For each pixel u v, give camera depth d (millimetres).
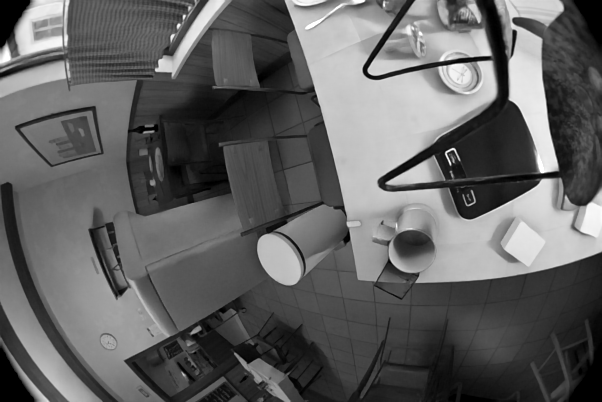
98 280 1415
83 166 1318
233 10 599
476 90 211
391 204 396
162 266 794
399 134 349
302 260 867
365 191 427
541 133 147
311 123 1295
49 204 919
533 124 157
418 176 347
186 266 929
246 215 667
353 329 1520
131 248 785
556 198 142
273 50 1063
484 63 190
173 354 4023
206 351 4124
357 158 419
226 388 2414
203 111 1685
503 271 246
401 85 315
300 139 1383
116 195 1853
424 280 377
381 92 345
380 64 325
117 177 1877
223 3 508
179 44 806
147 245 873
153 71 740
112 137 1229
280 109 1420
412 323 1147
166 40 572
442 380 980
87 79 430
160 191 1619
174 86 1065
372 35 308
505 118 191
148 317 1882
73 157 992
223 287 1316
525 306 536
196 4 552
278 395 1548
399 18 61
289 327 2157
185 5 414
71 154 925
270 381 1403
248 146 678
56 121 466
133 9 282
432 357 1053
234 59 622
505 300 662
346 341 1617
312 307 1772
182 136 1169
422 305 1081
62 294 847
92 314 1163
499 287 701
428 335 1068
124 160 1930
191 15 615
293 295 1898
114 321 1417
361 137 400
